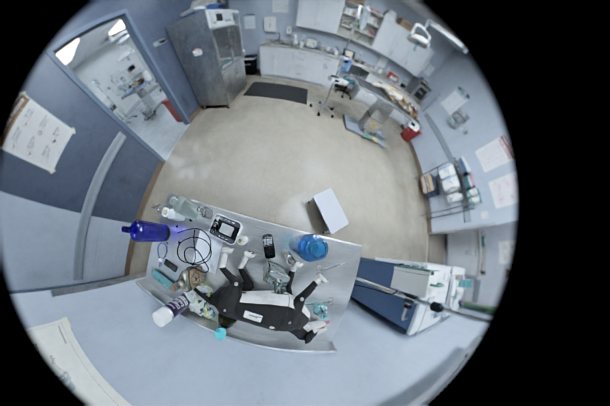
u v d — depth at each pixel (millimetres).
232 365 217
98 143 612
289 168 1533
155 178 1615
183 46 760
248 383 154
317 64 1595
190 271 382
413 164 1478
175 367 141
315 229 1316
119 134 810
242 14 914
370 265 821
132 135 987
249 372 199
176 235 523
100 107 465
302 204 1401
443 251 870
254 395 113
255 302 345
